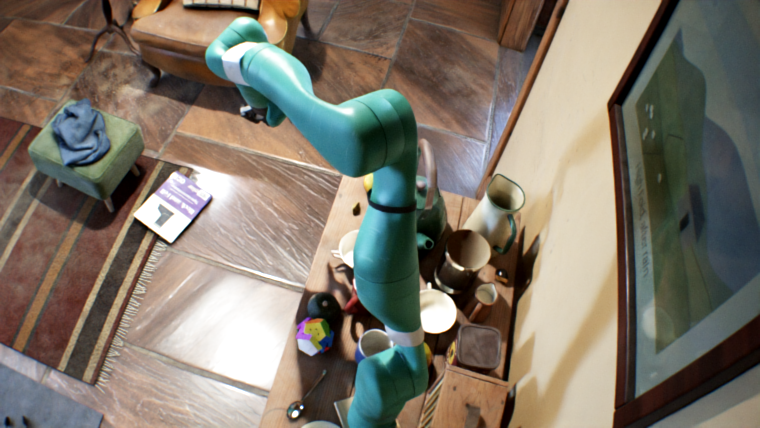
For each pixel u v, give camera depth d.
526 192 1.616
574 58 1.403
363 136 0.622
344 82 2.793
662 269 0.646
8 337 1.743
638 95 0.864
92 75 2.607
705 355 0.468
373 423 0.965
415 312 0.787
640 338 0.652
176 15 2.226
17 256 1.942
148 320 1.916
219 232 2.184
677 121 0.695
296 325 1.226
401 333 0.807
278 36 2.235
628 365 0.639
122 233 2.099
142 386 1.766
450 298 1.265
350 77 2.822
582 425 0.767
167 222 2.130
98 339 1.823
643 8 0.937
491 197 1.368
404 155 0.683
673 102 0.718
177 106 2.549
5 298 1.829
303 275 2.130
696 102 0.644
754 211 0.466
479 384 1.010
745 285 0.453
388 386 0.830
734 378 0.442
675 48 0.738
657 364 0.586
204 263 2.093
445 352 1.230
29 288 1.879
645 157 0.786
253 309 2.015
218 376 1.845
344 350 1.208
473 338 1.122
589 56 1.261
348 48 2.965
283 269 2.132
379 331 1.147
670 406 0.515
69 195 2.155
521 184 1.712
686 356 0.527
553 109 1.522
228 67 0.792
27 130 2.320
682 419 0.510
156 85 2.600
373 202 0.730
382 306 0.758
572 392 0.852
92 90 2.544
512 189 1.323
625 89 0.911
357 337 1.230
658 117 0.764
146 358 1.830
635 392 0.617
